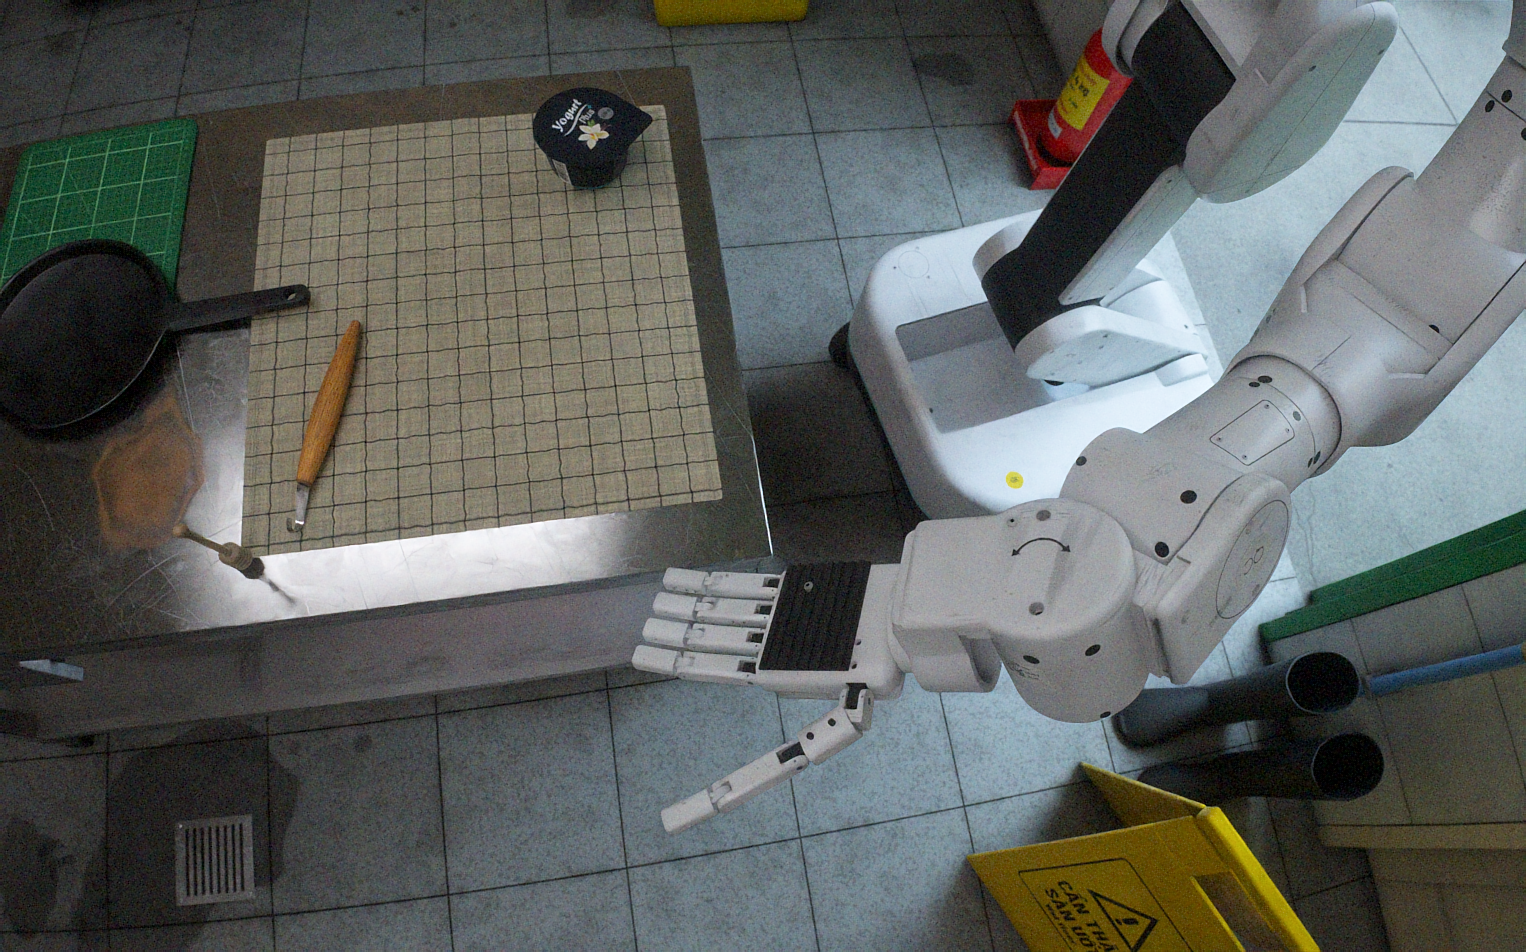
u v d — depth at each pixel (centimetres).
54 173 85.3
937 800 148.9
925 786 149.5
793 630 49.4
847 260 186.5
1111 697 42.0
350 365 79.4
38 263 79.8
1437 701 123.9
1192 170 80.7
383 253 85.6
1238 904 107.8
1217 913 100.3
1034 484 130.2
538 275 86.3
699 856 142.0
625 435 81.2
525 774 143.9
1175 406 137.6
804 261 185.3
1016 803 149.9
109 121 182.2
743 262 183.7
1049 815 149.7
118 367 77.8
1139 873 108.9
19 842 129.8
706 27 206.8
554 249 87.6
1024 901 135.9
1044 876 127.9
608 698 149.6
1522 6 41.3
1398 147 219.6
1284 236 202.4
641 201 90.7
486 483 78.1
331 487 76.6
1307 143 78.7
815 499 166.3
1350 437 46.3
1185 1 76.0
